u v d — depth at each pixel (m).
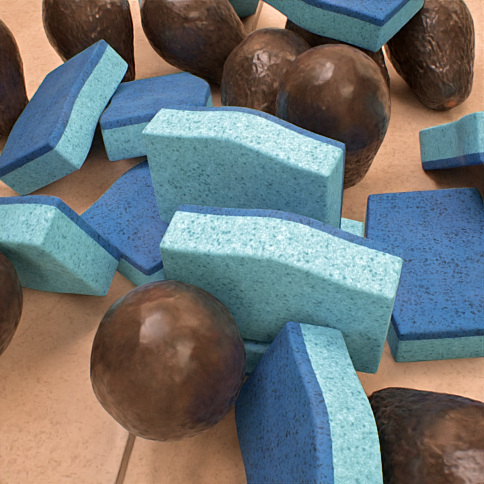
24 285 0.384
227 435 0.319
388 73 0.513
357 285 0.260
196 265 0.281
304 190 0.314
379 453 0.240
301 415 0.248
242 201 0.338
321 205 0.316
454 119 0.469
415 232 0.362
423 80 0.456
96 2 0.460
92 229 0.341
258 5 0.598
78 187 0.447
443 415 0.247
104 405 0.263
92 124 0.429
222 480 0.304
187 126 0.328
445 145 0.397
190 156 0.330
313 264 0.262
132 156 0.409
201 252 0.274
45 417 0.332
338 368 0.265
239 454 0.312
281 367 0.273
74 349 0.359
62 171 0.412
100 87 0.440
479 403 0.254
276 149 0.310
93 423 0.328
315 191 0.311
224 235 0.276
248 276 0.276
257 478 0.274
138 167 0.415
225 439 0.318
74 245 0.328
